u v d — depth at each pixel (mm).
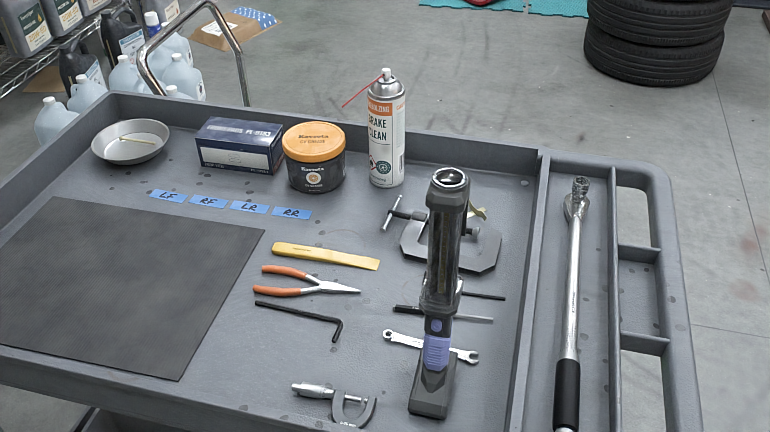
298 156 1131
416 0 3852
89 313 970
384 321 954
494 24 3578
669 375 808
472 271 1019
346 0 3866
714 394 1746
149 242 1089
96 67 2907
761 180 2467
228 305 982
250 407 771
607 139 2694
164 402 809
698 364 1821
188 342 925
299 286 1011
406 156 1264
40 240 1097
